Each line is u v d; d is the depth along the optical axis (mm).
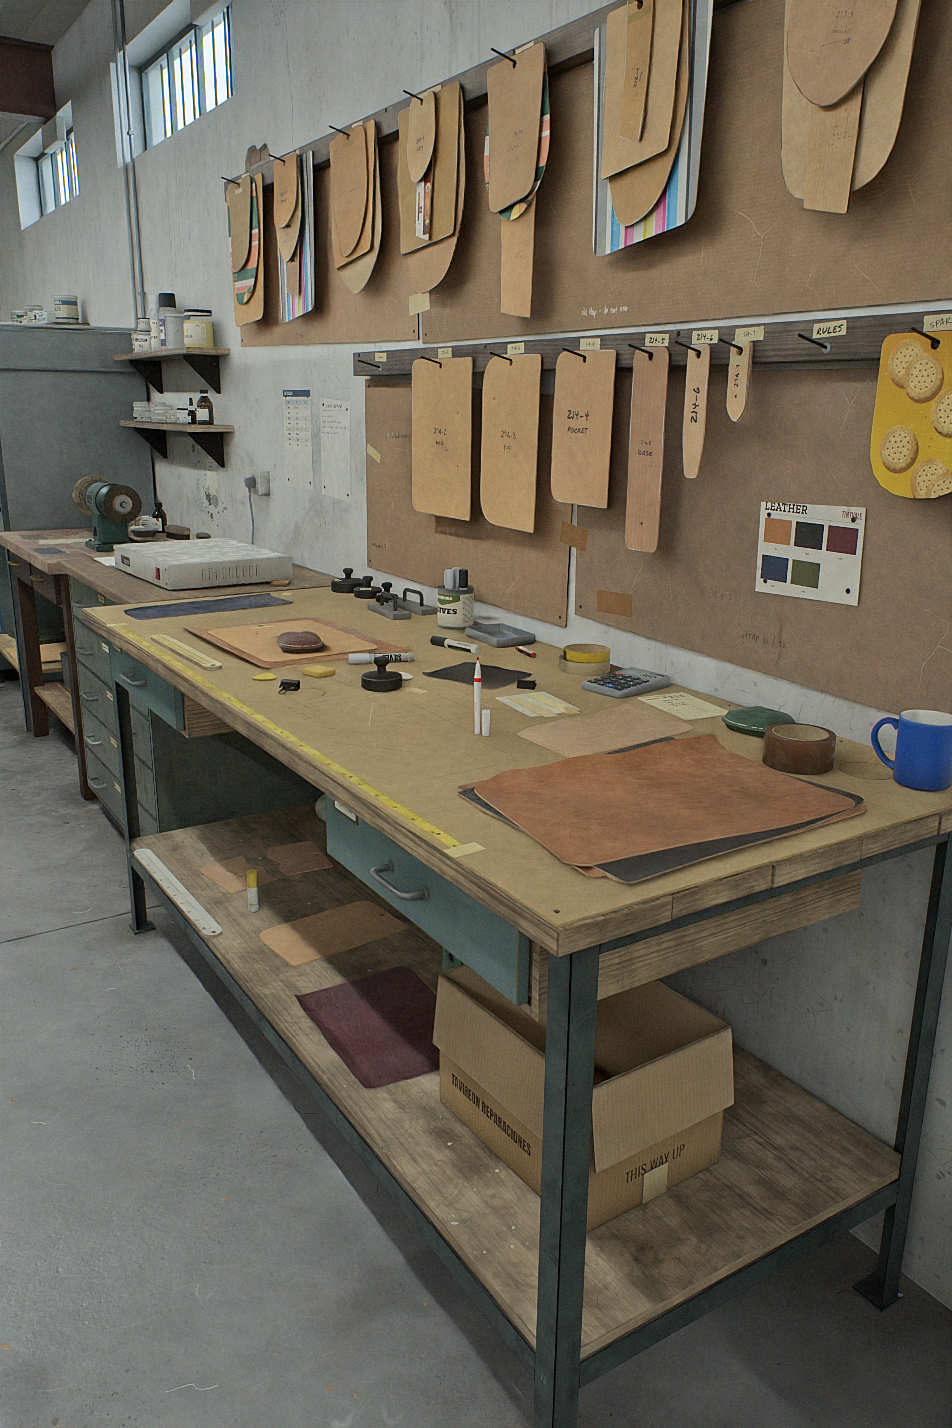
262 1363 1607
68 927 2934
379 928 2385
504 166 2160
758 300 1750
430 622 2566
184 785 2986
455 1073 1742
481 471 2411
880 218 1542
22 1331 1658
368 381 2914
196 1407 1536
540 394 2276
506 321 2341
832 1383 1584
